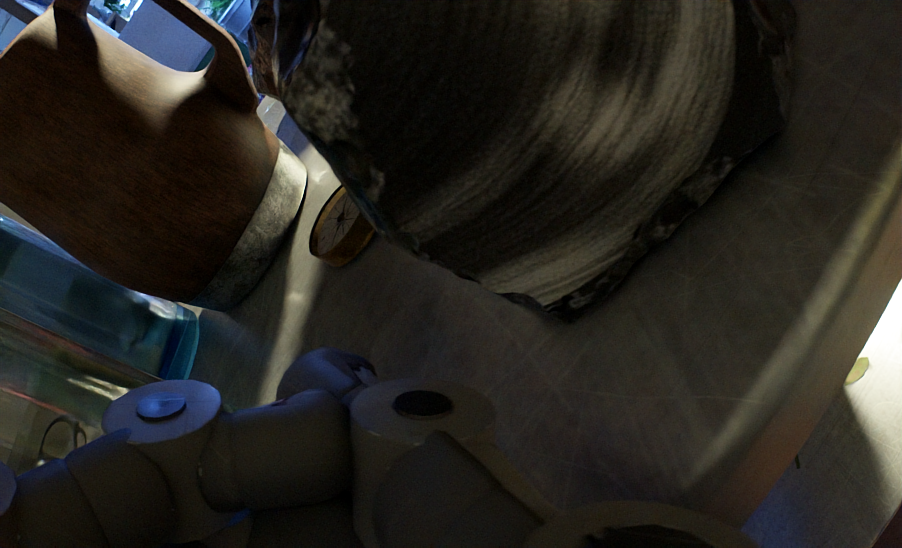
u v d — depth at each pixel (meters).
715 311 0.101
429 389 0.070
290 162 0.296
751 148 0.101
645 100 0.092
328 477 0.061
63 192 0.217
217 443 0.058
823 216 0.092
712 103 0.094
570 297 0.116
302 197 0.302
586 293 0.116
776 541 0.570
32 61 0.195
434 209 0.098
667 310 0.109
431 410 0.063
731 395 0.091
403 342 0.170
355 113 0.085
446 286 0.167
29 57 0.194
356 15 0.076
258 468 0.058
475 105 0.087
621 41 0.085
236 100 0.269
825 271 0.088
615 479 0.100
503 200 0.099
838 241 0.088
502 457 0.061
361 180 0.095
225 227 0.258
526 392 0.126
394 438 0.058
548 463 0.112
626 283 0.120
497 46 0.082
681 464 0.092
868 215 0.086
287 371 0.081
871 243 0.086
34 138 0.202
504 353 0.137
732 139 0.099
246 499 0.059
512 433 0.123
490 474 0.051
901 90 0.088
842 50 0.102
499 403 0.130
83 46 0.215
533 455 0.116
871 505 0.509
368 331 0.187
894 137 0.086
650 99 0.092
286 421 0.061
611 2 0.080
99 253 0.240
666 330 0.107
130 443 0.052
